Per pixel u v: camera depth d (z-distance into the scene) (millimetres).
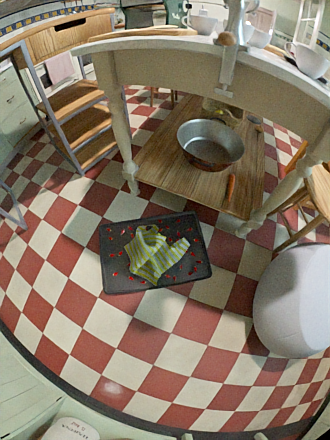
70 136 927
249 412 355
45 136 1384
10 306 692
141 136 1249
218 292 745
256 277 759
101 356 610
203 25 261
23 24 598
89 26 389
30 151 1300
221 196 753
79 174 1104
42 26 255
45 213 978
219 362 573
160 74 343
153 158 867
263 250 821
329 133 214
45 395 319
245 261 804
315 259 437
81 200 1007
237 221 908
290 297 430
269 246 828
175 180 799
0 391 165
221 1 793
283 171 1075
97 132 945
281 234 854
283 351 382
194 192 766
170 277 785
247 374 510
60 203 1006
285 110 267
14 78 804
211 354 600
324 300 340
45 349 597
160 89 1677
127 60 328
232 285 754
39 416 177
